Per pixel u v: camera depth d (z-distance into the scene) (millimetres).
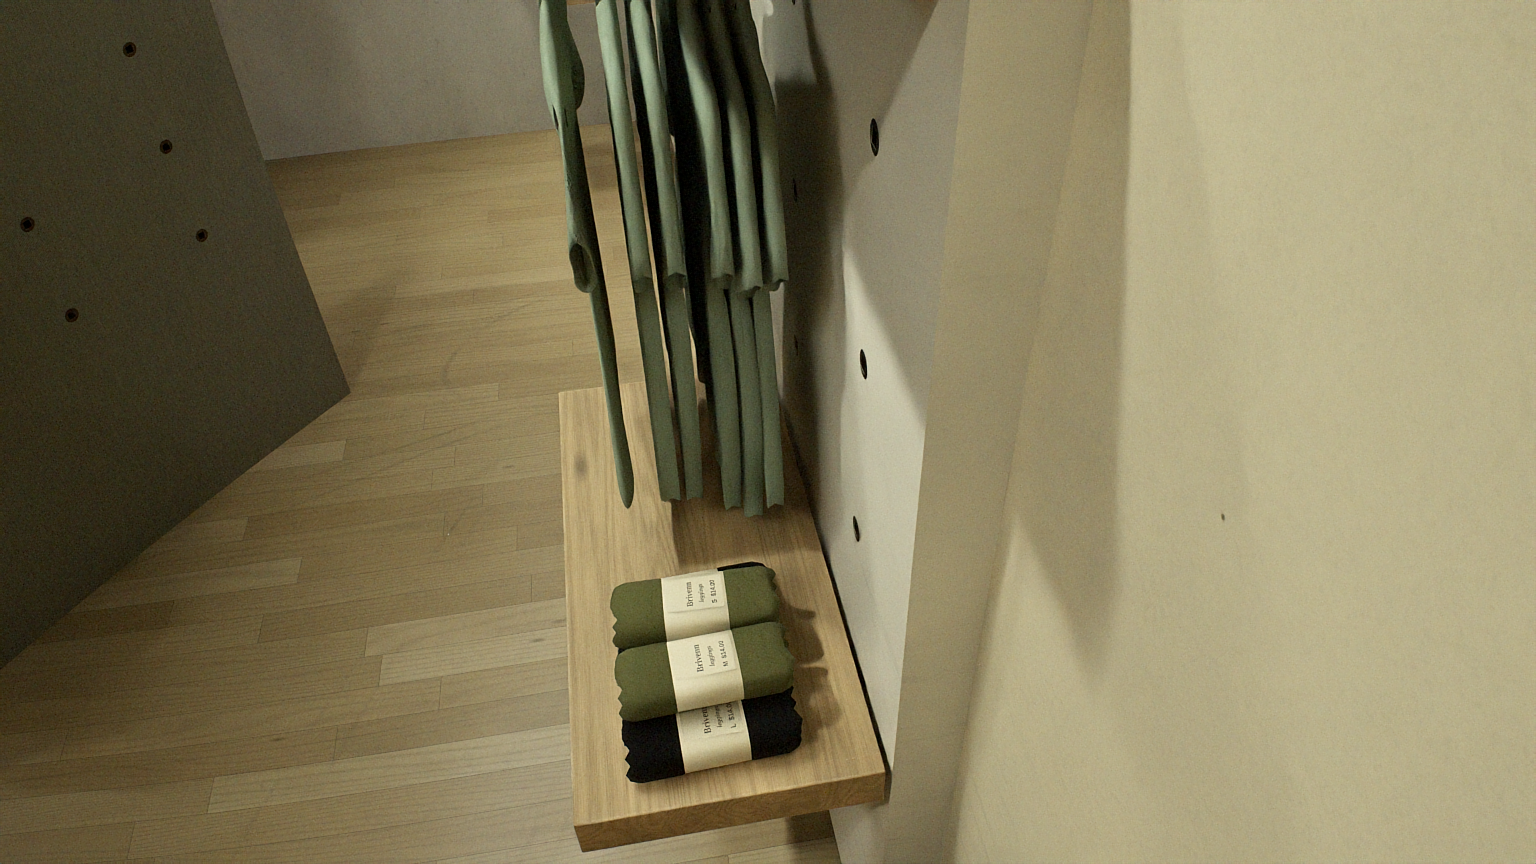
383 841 1976
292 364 2778
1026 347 825
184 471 2592
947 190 726
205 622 2385
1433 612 419
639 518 1532
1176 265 593
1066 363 764
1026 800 999
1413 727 438
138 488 2491
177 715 2199
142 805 2039
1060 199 736
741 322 1248
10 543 2234
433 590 2430
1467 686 402
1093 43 655
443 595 2417
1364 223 432
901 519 999
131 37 2115
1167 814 698
